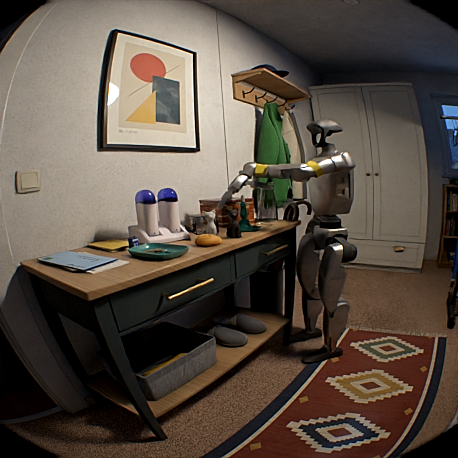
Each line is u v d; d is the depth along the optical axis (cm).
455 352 104.5
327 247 116.4
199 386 87.4
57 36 64.4
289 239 126.9
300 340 147.0
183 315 136.7
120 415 84.5
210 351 98.8
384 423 67.3
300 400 95.4
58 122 79.6
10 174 69.9
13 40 48.4
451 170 246.2
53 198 83.3
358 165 241.1
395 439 52.5
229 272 92.9
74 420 74.1
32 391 88.1
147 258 76.6
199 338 104.9
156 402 76.5
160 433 69.3
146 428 77.6
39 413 71.1
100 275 62.5
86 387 85.7
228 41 144.1
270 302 157.8
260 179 170.5
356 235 256.1
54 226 84.5
